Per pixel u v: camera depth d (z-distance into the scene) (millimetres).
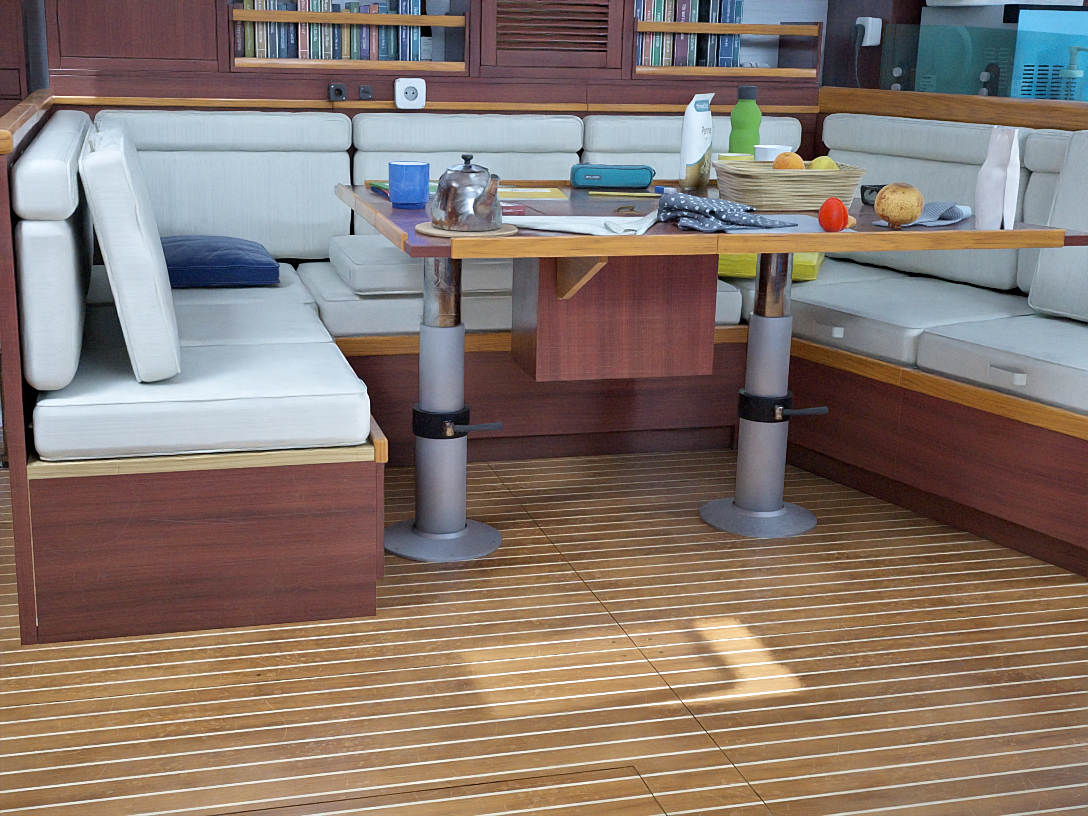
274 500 2607
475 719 2316
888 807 2085
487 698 2390
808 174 3025
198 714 2311
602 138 4072
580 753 2216
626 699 2399
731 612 2773
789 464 3744
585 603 2798
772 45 4541
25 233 2392
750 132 3474
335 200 3929
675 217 2797
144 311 2521
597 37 4113
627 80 4151
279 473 2597
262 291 3516
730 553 3089
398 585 2865
